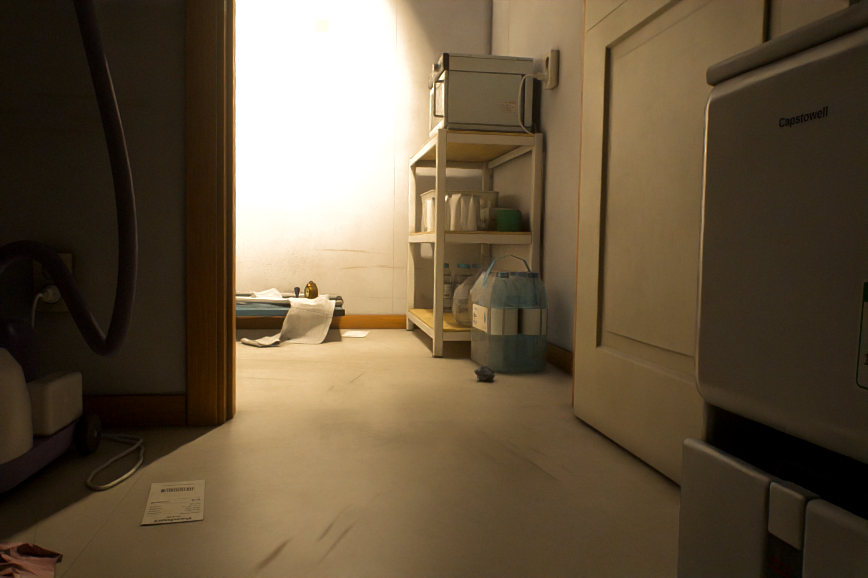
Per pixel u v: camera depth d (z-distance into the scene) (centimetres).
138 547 88.9
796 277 53.4
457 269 331.4
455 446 136.7
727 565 61.8
